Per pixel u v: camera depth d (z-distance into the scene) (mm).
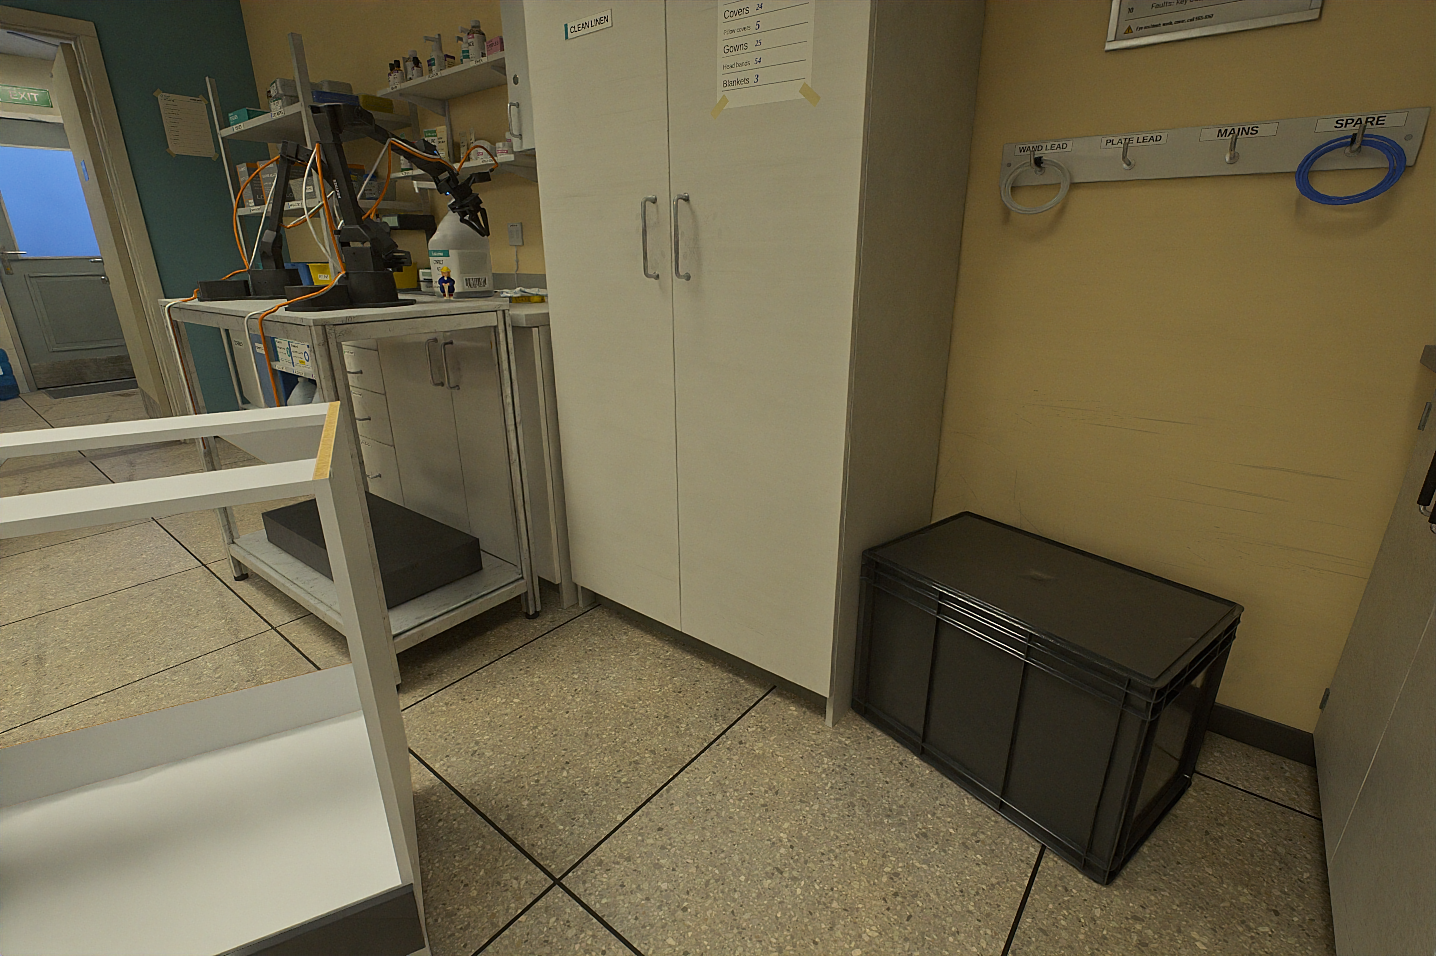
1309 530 1295
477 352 1918
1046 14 1346
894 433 1457
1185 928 1054
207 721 1126
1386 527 1221
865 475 1377
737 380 1397
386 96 2559
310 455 1085
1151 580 1304
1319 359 1221
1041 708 1161
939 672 1334
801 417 1320
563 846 1210
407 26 2693
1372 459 1210
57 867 921
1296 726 1391
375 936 884
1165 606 1208
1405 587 1022
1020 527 1653
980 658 1246
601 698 1613
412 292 2507
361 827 990
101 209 3525
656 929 1060
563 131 1528
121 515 639
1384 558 1165
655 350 1524
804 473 1350
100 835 973
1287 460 1288
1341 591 1287
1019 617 1175
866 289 1214
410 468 2387
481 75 2266
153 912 859
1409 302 1128
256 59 3623
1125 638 1109
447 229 2176
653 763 1407
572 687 1654
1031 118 1411
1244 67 1182
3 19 2915
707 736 1485
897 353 1383
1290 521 1310
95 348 5511
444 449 2191
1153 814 1217
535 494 1919
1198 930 1051
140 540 2503
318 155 1482
